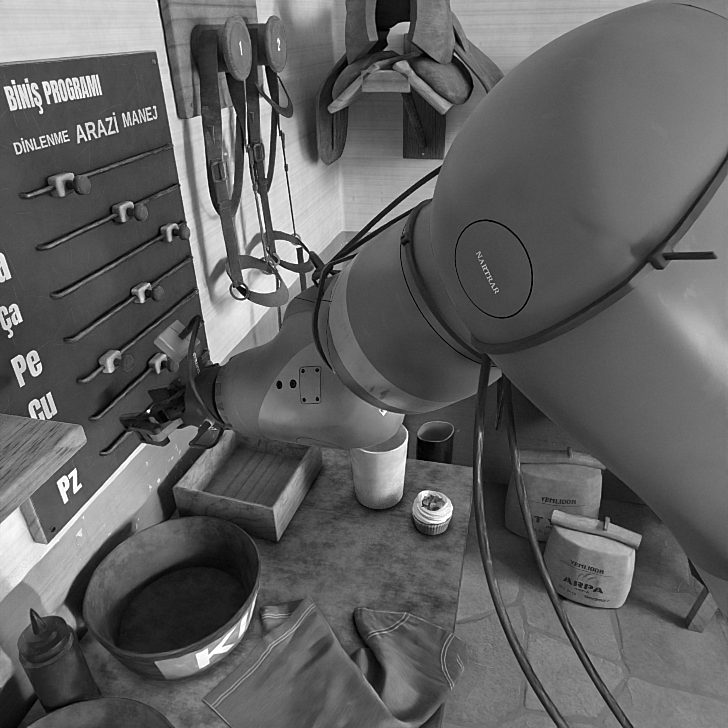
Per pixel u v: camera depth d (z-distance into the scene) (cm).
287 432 59.0
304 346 56.7
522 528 197.7
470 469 110.9
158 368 89.1
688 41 21.1
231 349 121.8
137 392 87.6
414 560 92.5
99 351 78.4
